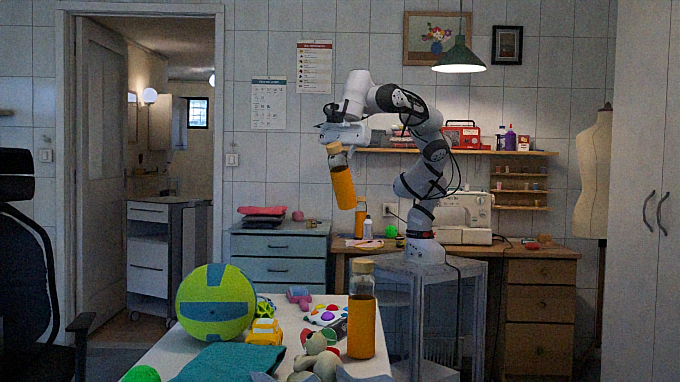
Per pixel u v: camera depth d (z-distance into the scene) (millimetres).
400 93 2142
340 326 1629
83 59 3886
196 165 9680
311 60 3722
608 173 3365
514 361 3227
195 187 9700
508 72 3720
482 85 3725
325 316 1792
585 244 3774
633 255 2443
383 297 3362
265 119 3745
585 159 3406
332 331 1588
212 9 3702
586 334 3806
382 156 3755
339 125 2126
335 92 3736
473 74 3722
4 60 3744
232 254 3334
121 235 4720
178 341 1616
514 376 3268
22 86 3752
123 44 4636
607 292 2677
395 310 3809
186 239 4174
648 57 2357
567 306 3208
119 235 4677
